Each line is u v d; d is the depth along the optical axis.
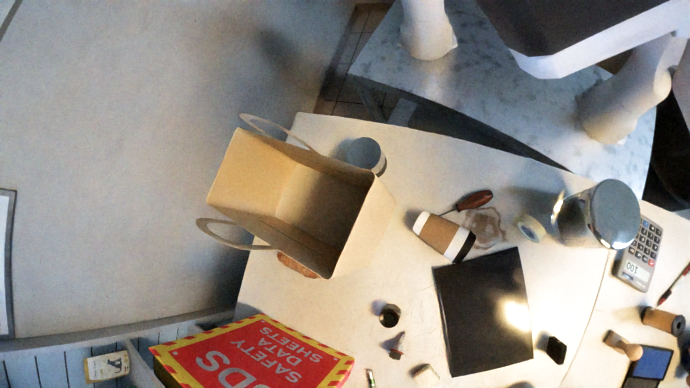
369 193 0.295
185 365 0.284
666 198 0.491
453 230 0.381
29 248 0.360
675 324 0.152
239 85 0.903
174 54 0.615
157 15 0.508
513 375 0.333
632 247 0.258
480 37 0.558
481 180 0.423
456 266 0.411
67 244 0.464
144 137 0.628
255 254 0.598
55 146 0.389
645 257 0.239
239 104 0.939
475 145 0.435
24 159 0.321
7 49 0.209
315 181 0.562
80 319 0.509
